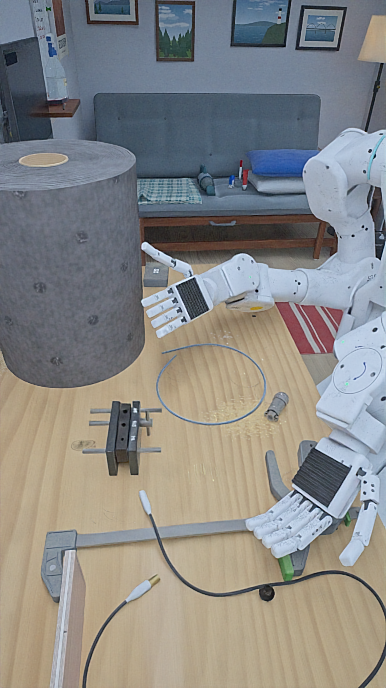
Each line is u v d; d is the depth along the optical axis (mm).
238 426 789
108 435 685
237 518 645
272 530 544
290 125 3253
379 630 528
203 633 523
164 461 724
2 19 1385
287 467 719
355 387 543
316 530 519
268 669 494
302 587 567
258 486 689
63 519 637
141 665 495
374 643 517
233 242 3118
